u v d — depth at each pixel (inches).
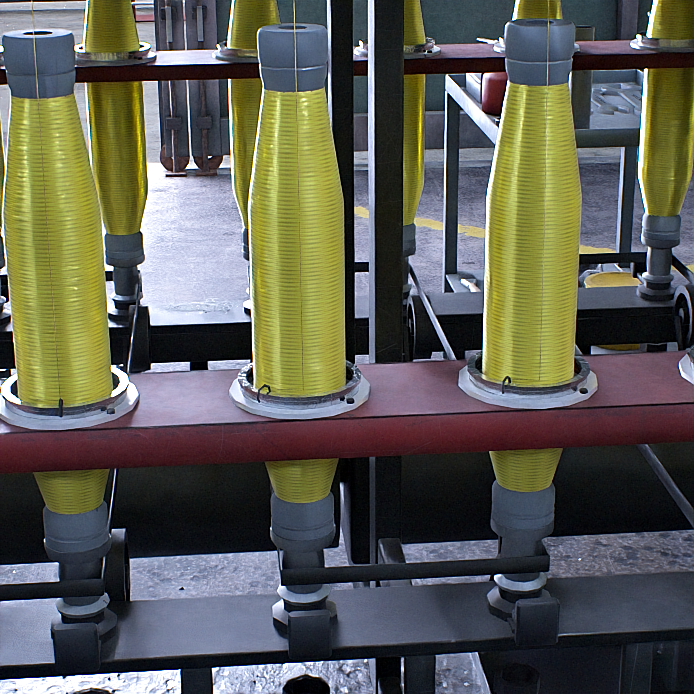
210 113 174.71
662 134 71.53
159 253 144.50
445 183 111.23
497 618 45.41
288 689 46.23
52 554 43.24
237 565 84.29
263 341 41.45
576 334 73.98
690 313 71.17
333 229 40.44
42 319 40.16
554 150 40.12
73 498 42.37
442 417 41.27
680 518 59.53
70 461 40.69
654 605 46.07
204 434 40.78
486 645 44.36
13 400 41.07
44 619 45.61
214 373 44.47
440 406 41.83
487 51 70.17
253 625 45.15
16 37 38.13
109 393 41.97
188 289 133.44
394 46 45.91
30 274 39.79
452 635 44.50
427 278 135.93
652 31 70.51
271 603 46.40
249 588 81.77
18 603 80.44
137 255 71.66
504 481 43.93
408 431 41.32
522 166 40.24
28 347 40.63
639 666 45.15
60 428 40.46
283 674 73.56
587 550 85.61
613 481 58.21
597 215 156.56
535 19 40.50
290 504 43.32
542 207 40.36
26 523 56.49
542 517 44.13
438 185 169.82
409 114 69.95
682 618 45.31
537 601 43.23
